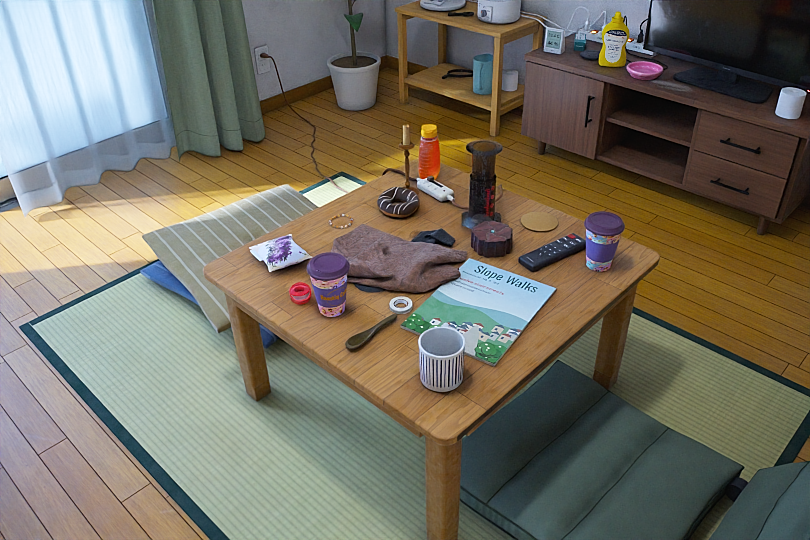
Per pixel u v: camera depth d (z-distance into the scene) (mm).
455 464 1307
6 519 1536
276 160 2932
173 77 2818
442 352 1312
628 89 2630
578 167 2814
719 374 1846
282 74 3333
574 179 2734
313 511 1539
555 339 1378
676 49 2444
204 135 2906
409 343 1380
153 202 2676
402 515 1526
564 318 1429
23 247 2445
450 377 1248
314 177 2801
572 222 1723
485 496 1470
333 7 3394
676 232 2412
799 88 2191
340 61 3319
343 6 3436
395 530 1496
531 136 2836
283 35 3249
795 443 1648
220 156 2979
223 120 2919
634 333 1989
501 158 2893
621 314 1662
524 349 1357
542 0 2969
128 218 2585
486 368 1317
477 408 1236
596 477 1474
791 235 2380
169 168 2903
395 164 2873
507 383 1284
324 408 1789
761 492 1350
